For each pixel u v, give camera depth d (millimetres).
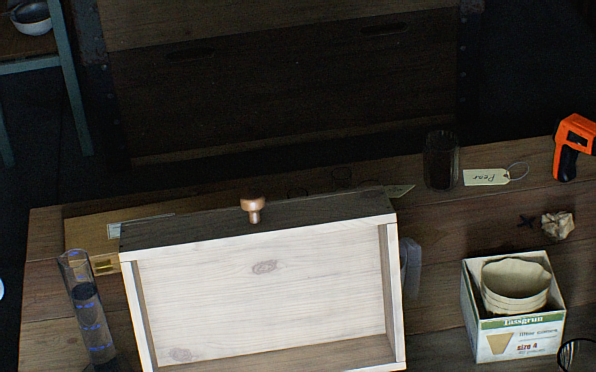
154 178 3276
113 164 3293
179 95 3177
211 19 3023
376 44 3160
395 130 3380
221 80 3165
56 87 3722
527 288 1611
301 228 1096
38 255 1841
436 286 1716
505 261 1608
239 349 1225
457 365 1582
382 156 3281
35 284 1784
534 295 1598
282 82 3200
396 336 1165
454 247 1784
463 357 1593
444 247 1786
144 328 1128
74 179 3301
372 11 3081
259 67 3155
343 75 3215
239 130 3291
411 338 1632
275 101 3241
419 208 1868
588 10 3703
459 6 3110
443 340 1623
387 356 1194
